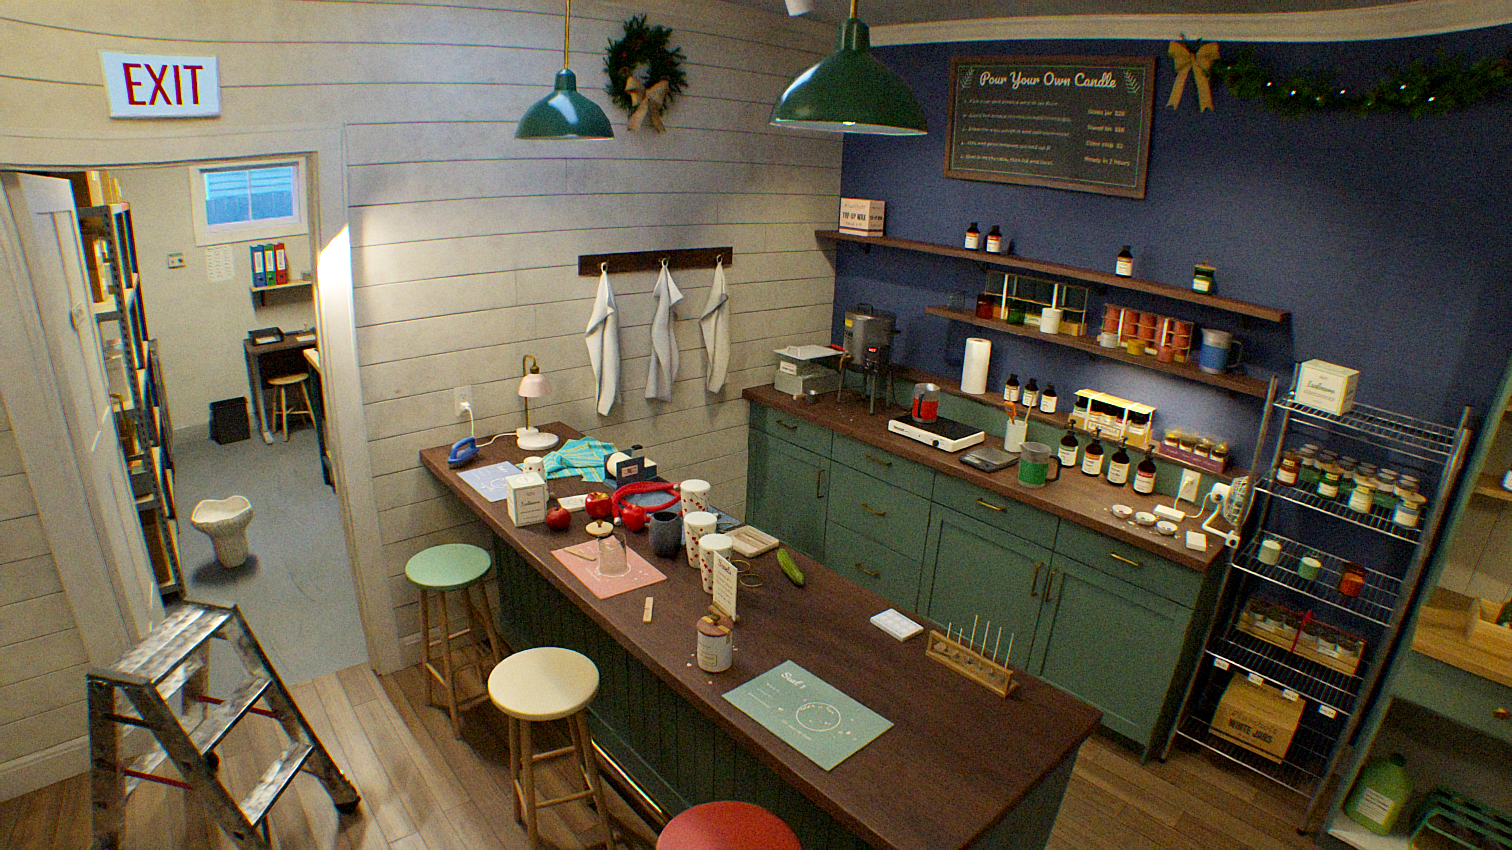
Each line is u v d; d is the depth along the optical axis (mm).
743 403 3881
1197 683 2867
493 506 2394
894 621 1850
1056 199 3010
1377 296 2130
